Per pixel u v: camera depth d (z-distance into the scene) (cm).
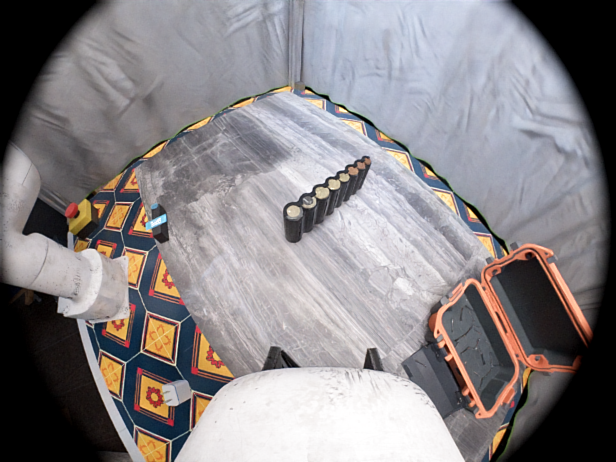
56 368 60.9
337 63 46.5
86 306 20.0
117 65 24.7
